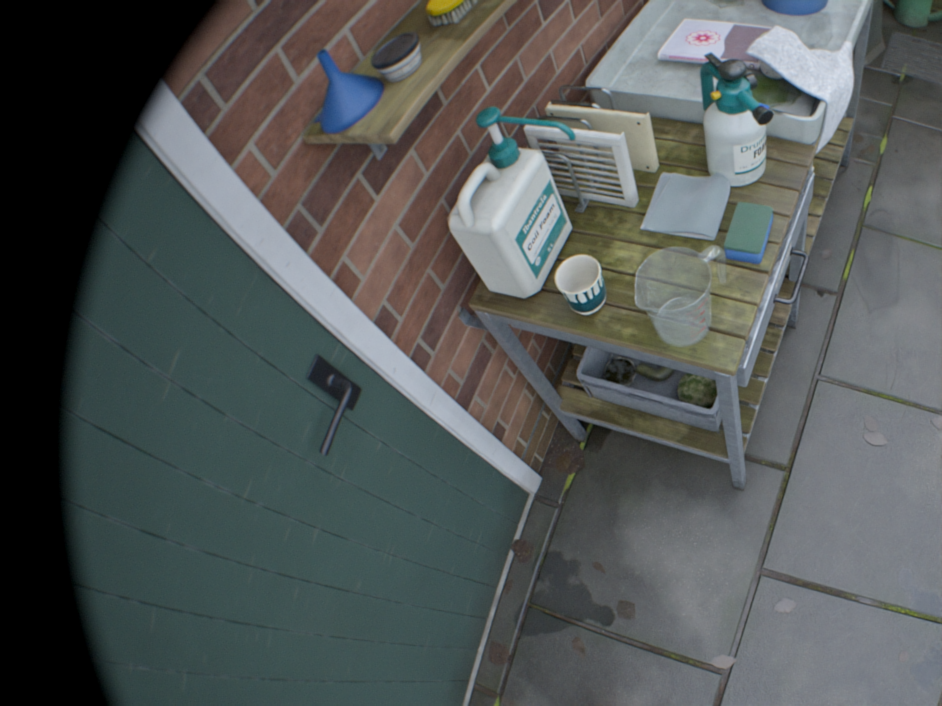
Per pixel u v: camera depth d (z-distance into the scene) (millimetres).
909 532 1846
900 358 2009
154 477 519
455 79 909
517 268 1034
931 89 2408
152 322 468
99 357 387
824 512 1862
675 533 1838
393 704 1259
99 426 405
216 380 615
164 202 427
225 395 640
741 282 1150
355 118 612
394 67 608
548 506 1857
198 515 617
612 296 1141
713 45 1337
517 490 1762
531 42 1079
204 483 623
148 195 396
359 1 594
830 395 1969
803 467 1901
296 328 762
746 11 1442
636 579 1797
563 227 1128
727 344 1112
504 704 1674
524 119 844
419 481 1240
